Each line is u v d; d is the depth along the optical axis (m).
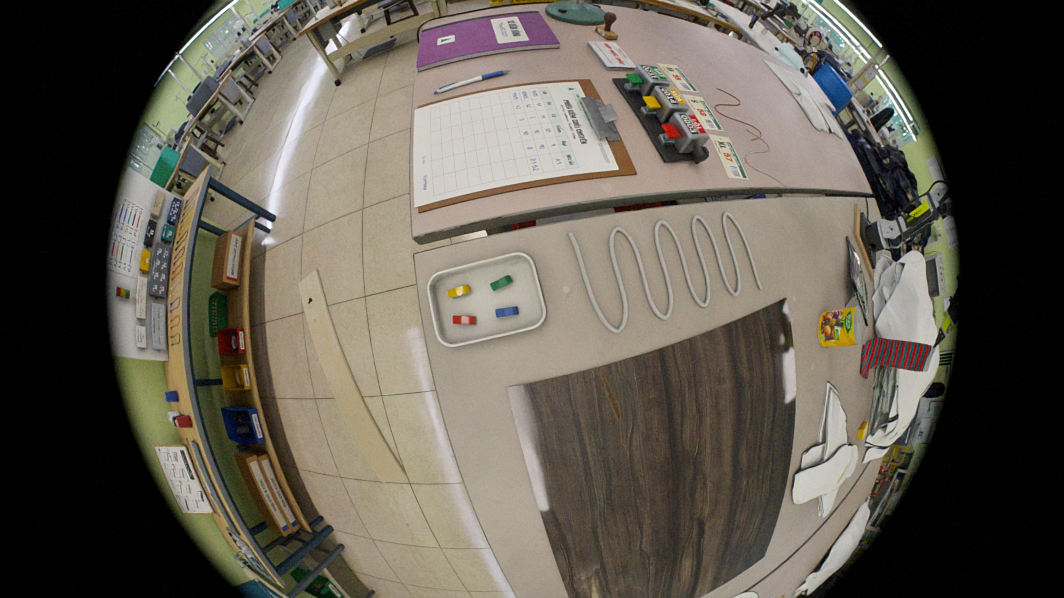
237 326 0.956
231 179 1.376
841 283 0.354
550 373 0.323
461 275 0.337
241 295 0.990
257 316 1.167
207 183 0.578
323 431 1.071
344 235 1.265
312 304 1.177
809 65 2.292
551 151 0.371
